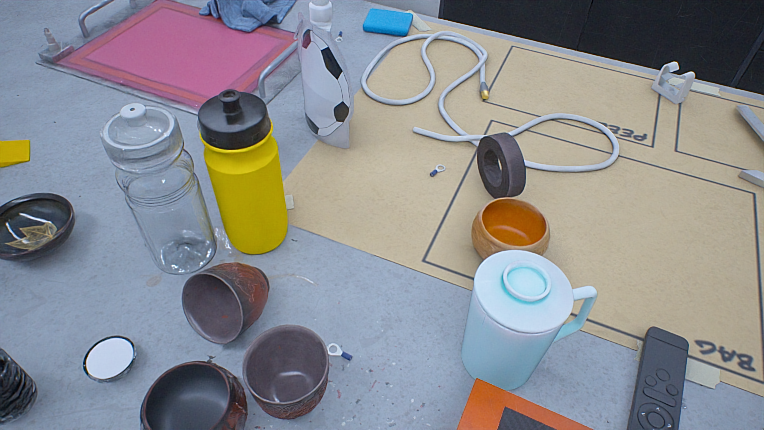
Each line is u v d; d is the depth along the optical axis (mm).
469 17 2069
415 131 788
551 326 430
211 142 508
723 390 533
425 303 591
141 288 593
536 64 931
